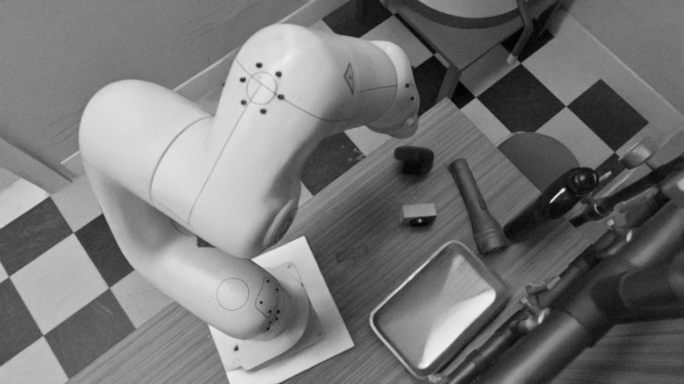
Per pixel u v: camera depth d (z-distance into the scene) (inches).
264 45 11.37
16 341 59.12
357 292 30.18
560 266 30.78
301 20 71.25
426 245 31.15
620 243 19.85
